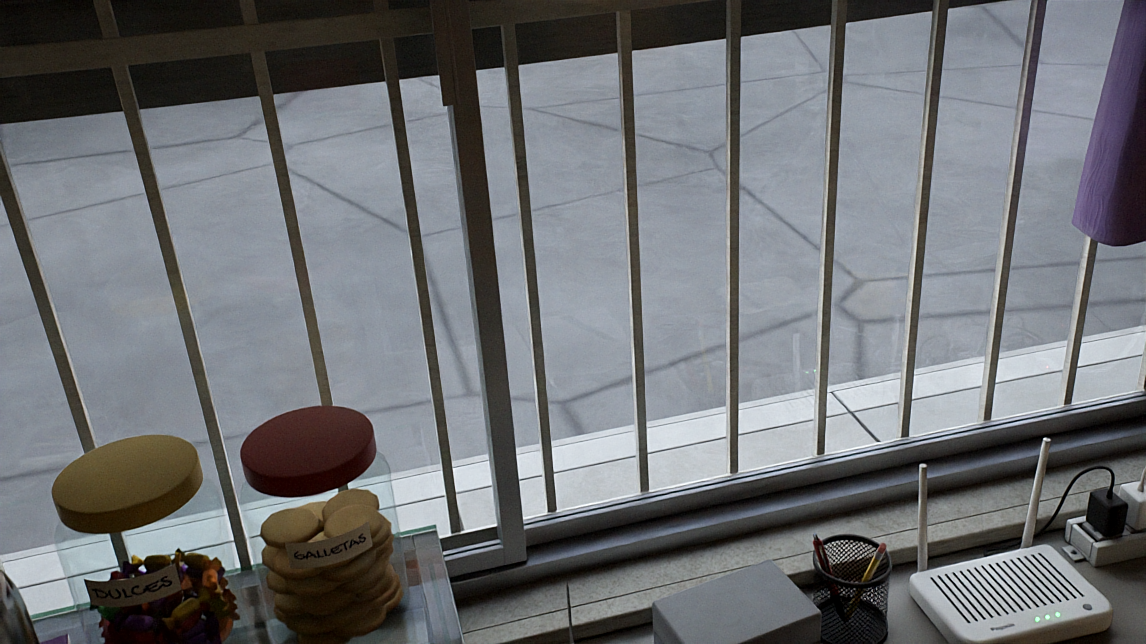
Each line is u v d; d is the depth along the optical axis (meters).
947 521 1.370
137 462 0.925
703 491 1.362
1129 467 1.449
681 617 1.139
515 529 1.280
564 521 1.324
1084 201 1.237
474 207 1.097
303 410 0.981
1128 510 1.329
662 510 1.357
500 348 1.173
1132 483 1.334
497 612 1.269
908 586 1.304
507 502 1.260
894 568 1.333
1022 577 1.266
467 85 1.043
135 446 0.946
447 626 1.011
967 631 1.197
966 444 1.443
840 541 1.245
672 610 1.149
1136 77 1.124
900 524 1.368
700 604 1.154
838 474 1.408
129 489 0.891
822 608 1.211
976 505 1.394
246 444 0.938
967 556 1.346
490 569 1.297
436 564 1.087
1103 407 1.479
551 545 1.329
